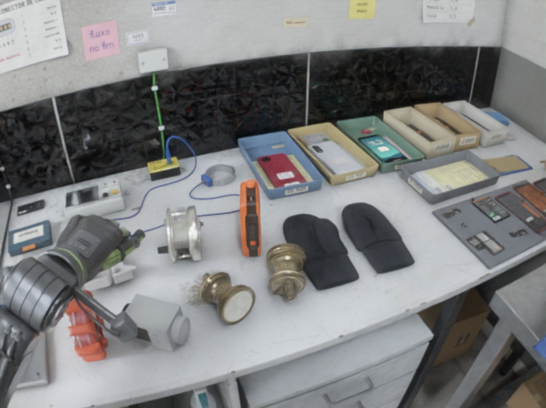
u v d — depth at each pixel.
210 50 0.907
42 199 0.886
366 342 0.822
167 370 0.569
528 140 1.152
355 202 0.890
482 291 1.577
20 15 0.688
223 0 0.850
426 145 1.014
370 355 0.796
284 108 1.057
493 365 0.767
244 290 0.622
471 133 1.054
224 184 0.936
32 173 0.888
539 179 0.971
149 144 0.974
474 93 1.275
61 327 0.616
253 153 1.039
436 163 0.993
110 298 0.673
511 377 1.399
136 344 0.602
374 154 1.026
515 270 1.380
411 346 0.813
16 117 0.801
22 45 0.726
